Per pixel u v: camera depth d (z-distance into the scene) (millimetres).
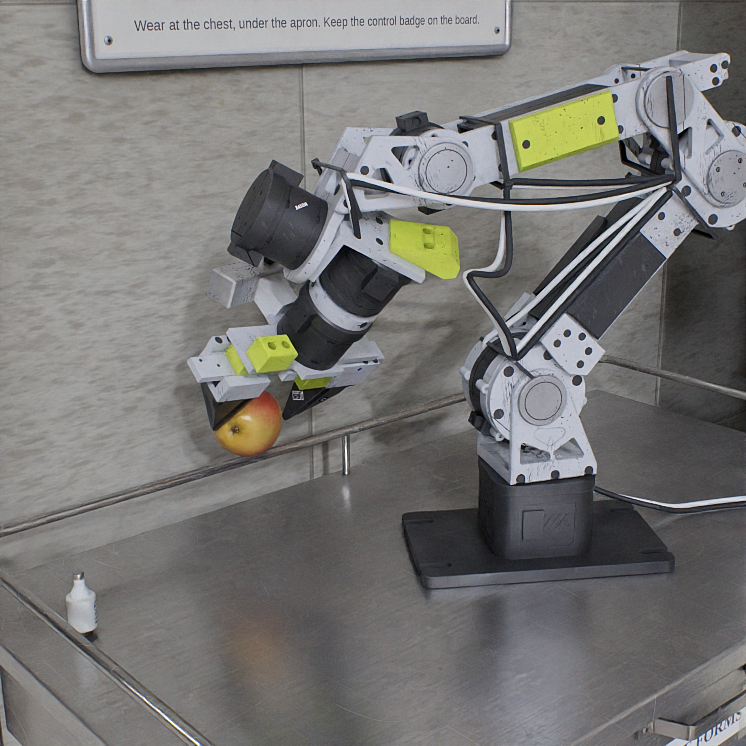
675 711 861
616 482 1141
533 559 959
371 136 829
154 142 1043
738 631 865
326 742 739
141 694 705
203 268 1106
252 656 839
